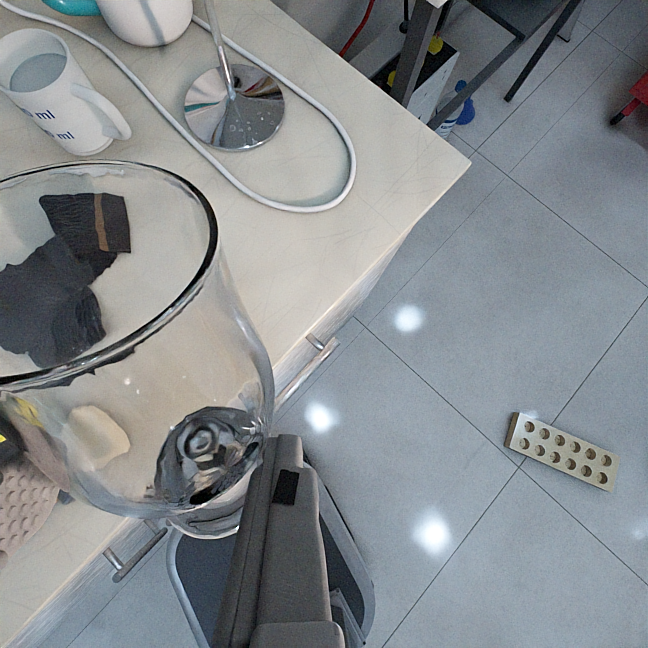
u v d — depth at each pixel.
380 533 1.089
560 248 1.301
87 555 0.305
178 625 1.024
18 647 0.543
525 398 1.186
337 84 0.410
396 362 1.197
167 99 0.399
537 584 1.074
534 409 1.179
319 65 0.415
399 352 1.205
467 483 1.126
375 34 1.136
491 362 1.207
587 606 1.066
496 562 1.082
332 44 1.007
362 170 0.388
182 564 0.837
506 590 1.068
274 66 0.412
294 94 0.405
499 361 1.209
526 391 1.191
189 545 0.845
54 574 0.301
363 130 0.399
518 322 1.239
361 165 0.389
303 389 1.170
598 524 1.113
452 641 1.036
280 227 0.372
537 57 1.234
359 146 0.394
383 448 1.140
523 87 1.441
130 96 0.398
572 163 1.376
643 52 1.496
